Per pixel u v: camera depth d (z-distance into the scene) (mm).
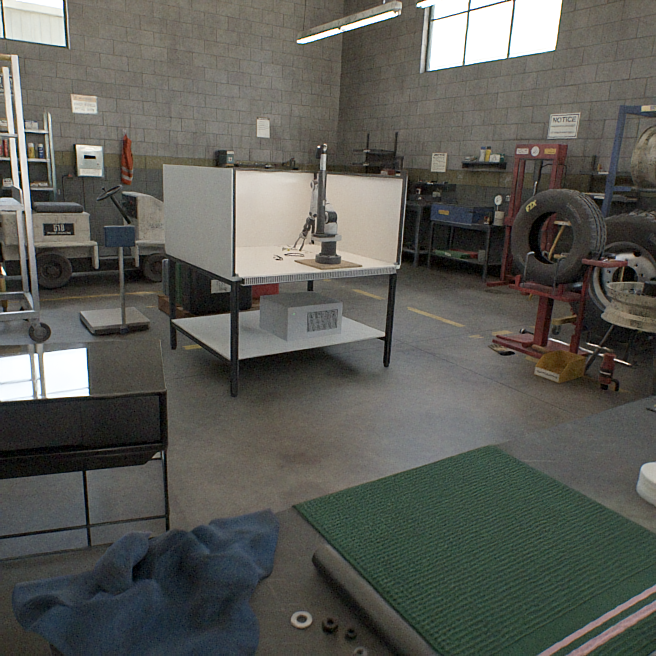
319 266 3595
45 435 1904
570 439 1190
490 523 884
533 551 822
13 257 5803
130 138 8871
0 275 4681
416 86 8879
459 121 8217
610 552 828
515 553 816
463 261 7688
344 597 704
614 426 1264
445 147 8498
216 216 3281
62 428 1915
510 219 7077
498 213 7325
